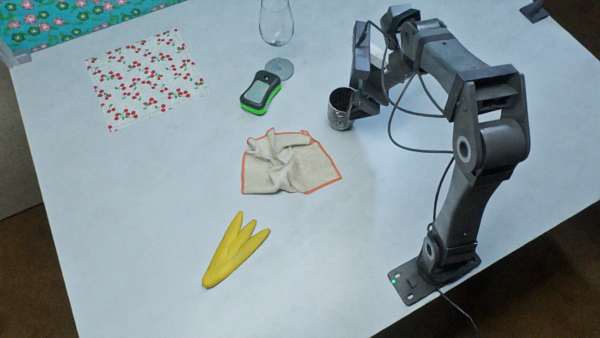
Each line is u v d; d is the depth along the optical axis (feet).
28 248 5.650
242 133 3.283
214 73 3.557
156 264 2.796
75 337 5.142
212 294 2.710
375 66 2.707
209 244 2.864
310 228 2.927
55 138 3.239
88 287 2.720
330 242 2.882
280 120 3.344
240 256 2.806
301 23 3.842
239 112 3.375
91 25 3.694
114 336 2.586
